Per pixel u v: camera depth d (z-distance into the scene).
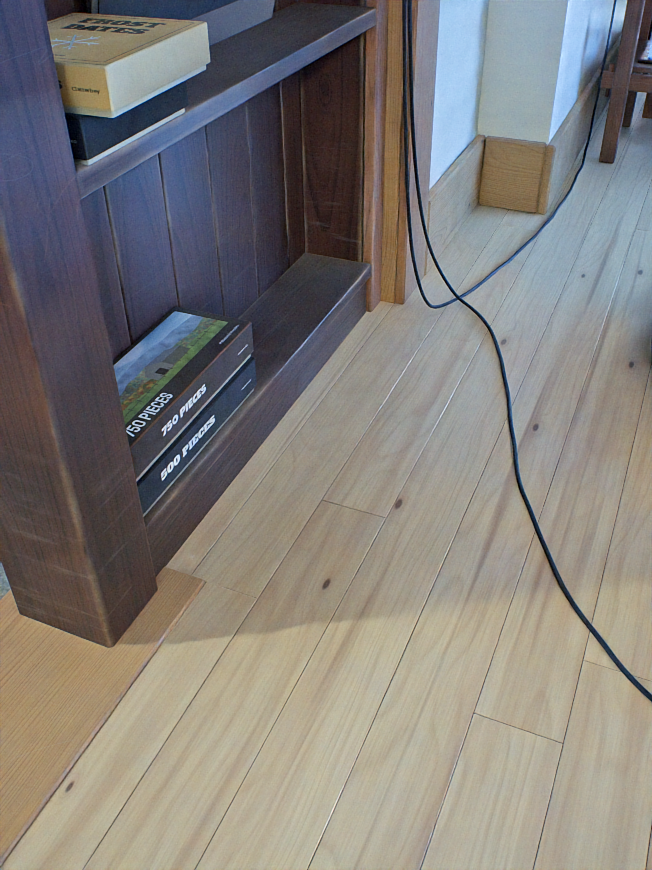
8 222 0.577
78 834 0.698
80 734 0.768
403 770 0.740
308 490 1.038
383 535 0.974
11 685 0.812
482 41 1.541
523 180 1.663
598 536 0.967
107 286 0.898
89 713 0.786
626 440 1.107
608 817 0.703
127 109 0.630
